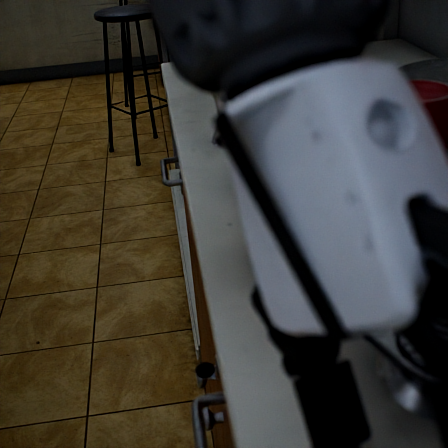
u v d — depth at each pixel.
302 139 0.244
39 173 3.102
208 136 0.851
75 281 2.193
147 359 1.795
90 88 4.441
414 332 0.229
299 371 0.308
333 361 0.313
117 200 2.757
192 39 0.257
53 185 2.957
